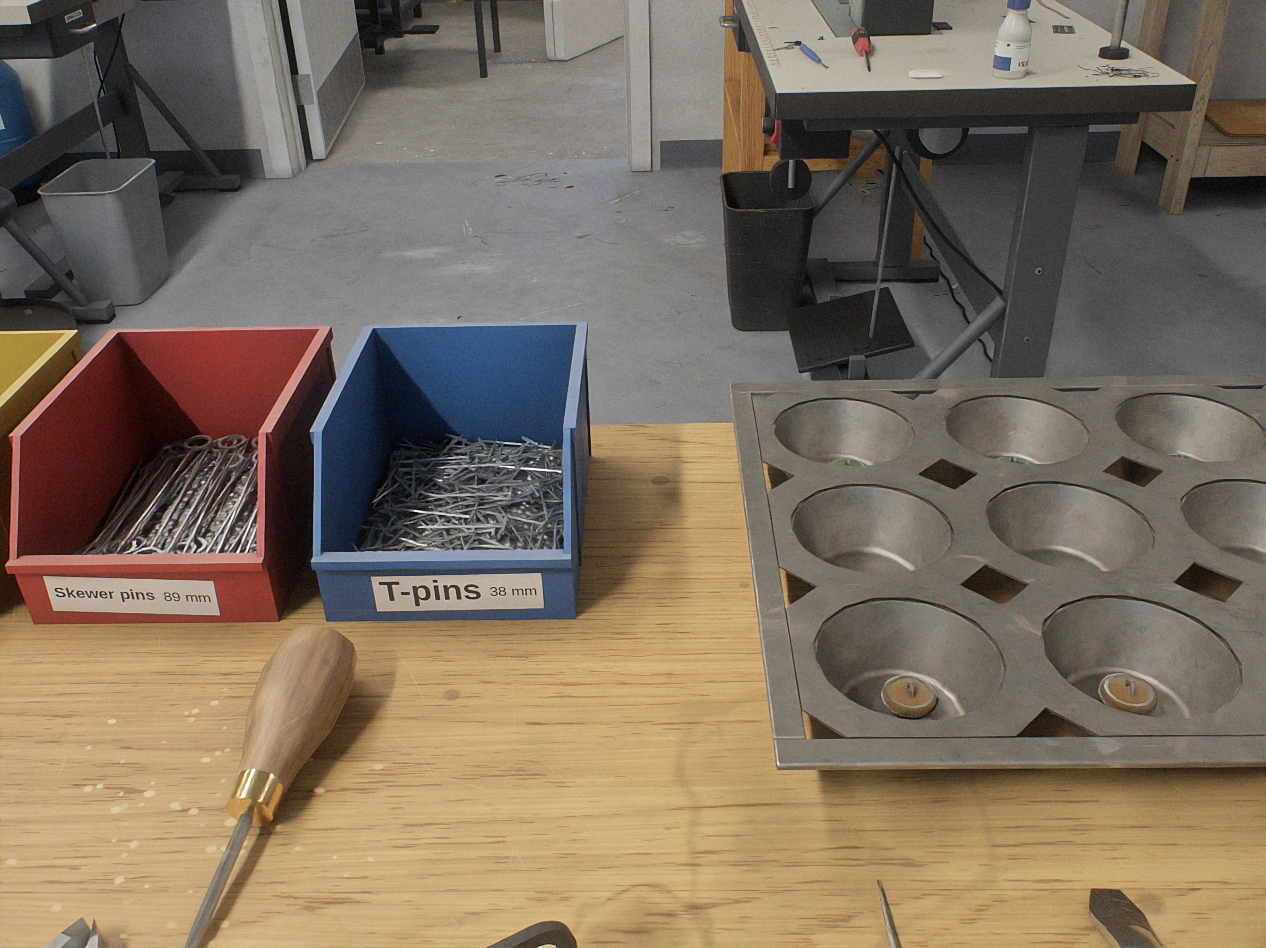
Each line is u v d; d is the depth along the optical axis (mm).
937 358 1944
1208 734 376
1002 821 386
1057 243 1819
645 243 3295
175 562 467
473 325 558
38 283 2943
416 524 522
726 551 522
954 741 376
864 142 2988
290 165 3884
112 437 555
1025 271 1844
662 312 2876
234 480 555
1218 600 483
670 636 472
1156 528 477
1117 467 575
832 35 1985
